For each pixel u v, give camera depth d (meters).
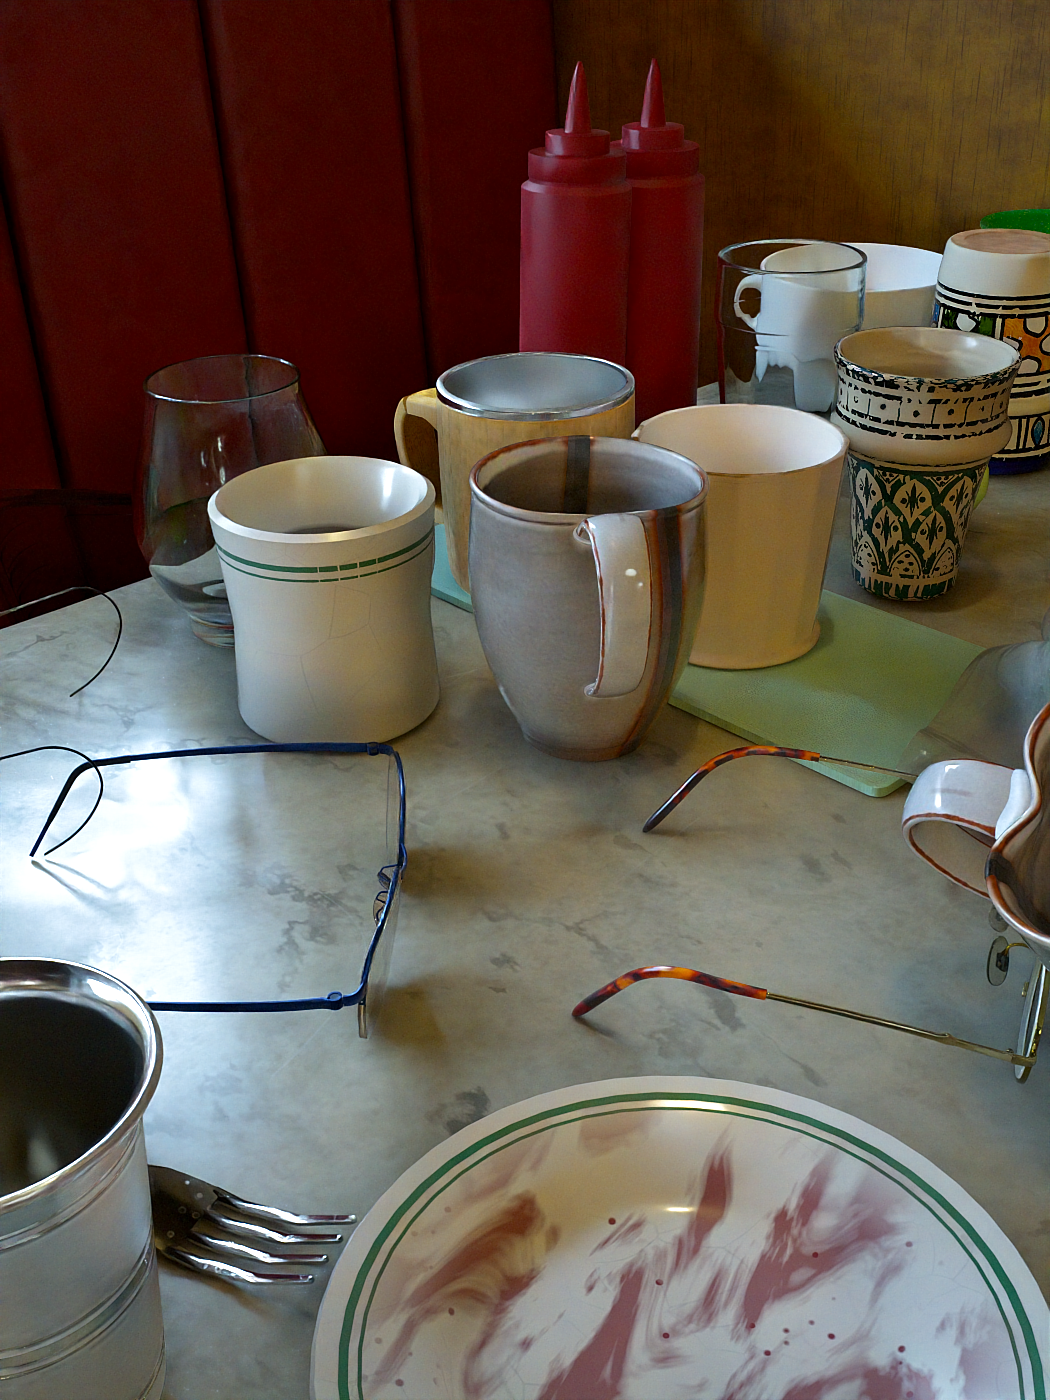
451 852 0.539
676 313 0.811
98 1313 0.306
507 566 0.542
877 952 0.486
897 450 0.654
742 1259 0.376
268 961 0.488
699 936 0.495
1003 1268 0.355
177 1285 0.379
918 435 0.650
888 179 1.164
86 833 0.554
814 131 1.197
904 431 0.651
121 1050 0.321
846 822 0.550
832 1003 0.465
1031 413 0.821
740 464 0.677
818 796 0.565
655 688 0.567
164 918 0.509
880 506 0.681
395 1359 0.341
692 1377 0.347
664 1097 0.406
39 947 0.497
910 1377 0.344
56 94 1.056
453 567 0.705
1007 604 0.701
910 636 0.665
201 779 0.584
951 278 0.813
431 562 0.598
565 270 0.760
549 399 0.723
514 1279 0.372
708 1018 0.461
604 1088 0.408
